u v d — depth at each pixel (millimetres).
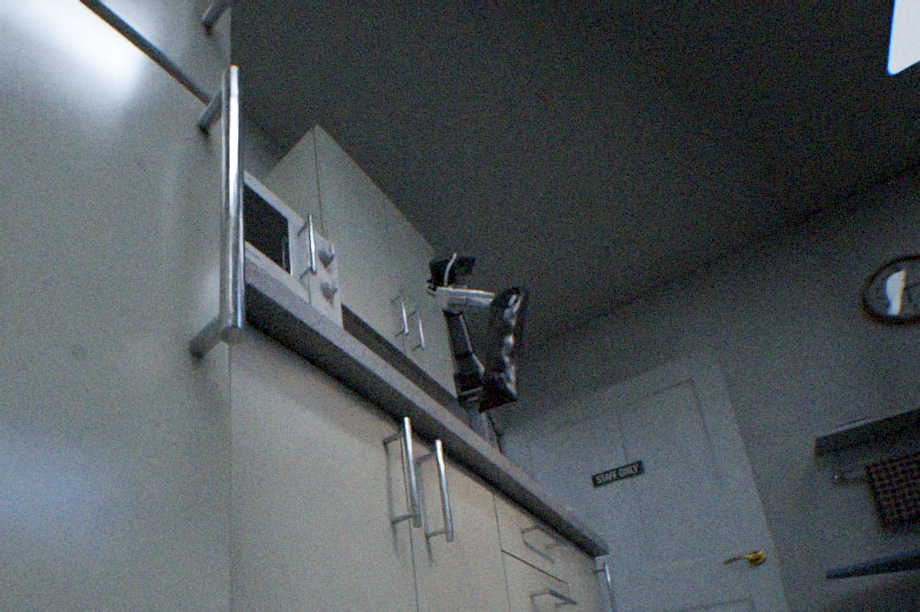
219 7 543
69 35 411
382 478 727
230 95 460
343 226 1409
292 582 552
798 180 1888
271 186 1589
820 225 2002
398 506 742
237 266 405
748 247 2225
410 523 757
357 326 1384
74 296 364
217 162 518
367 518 679
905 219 1764
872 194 1854
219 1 538
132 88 452
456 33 1521
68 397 346
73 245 372
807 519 1970
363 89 1705
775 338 2118
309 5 1460
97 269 383
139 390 388
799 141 1731
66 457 336
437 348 1688
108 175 410
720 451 2138
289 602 543
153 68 479
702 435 2206
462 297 1071
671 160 1881
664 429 2326
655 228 2198
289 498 577
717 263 2325
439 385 1640
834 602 1867
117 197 412
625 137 1812
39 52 384
